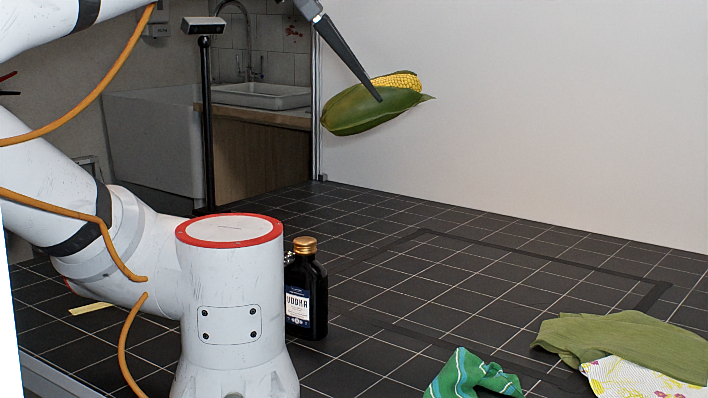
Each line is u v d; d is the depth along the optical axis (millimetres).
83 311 1070
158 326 1024
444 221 1531
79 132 2764
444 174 1654
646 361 899
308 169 2932
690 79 1299
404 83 911
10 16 467
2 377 180
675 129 1332
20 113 2566
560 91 1449
